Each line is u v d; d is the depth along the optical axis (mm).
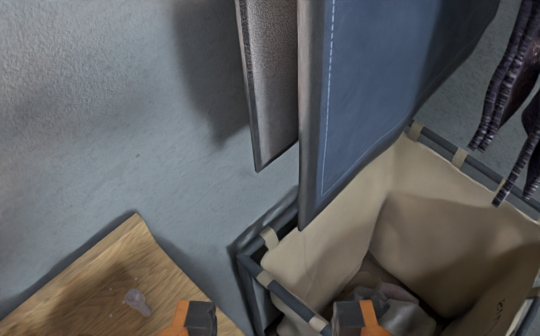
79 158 353
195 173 497
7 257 338
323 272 989
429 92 431
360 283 1177
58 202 359
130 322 399
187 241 568
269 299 999
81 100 322
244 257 633
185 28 364
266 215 710
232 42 420
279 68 274
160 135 418
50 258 385
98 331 391
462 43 439
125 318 401
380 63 286
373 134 356
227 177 555
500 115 316
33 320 363
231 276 746
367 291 1030
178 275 433
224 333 389
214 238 620
